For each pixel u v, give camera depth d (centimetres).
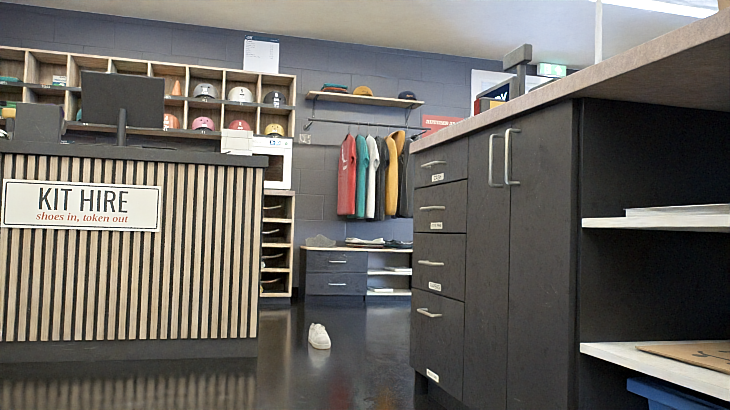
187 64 484.5
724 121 127.7
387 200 478.4
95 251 244.2
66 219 241.3
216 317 256.1
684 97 116.7
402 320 384.9
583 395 116.2
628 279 119.8
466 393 161.5
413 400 200.1
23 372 221.1
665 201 122.9
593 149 118.7
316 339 285.2
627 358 102.9
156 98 267.7
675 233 123.3
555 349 121.1
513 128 142.1
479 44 515.6
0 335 234.1
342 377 228.7
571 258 117.8
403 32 491.0
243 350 259.9
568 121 120.0
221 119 458.7
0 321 234.2
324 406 190.0
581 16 443.6
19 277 237.8
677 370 93.8
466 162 167.8
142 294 248.5
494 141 151.5
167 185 252.7
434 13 446.8
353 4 434.2
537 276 128.9
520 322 135.1
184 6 448.5
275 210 498.1
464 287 165.7
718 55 90.1
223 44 492.7
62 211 241.0
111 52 469.4
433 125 539.7
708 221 87.3
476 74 550.7
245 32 497.8
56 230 241.9
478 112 164.2
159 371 229.2
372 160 466.5
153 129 444.7
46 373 220.7
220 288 258.3
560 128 122.7
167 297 251.0
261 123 497.5
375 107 525.8
